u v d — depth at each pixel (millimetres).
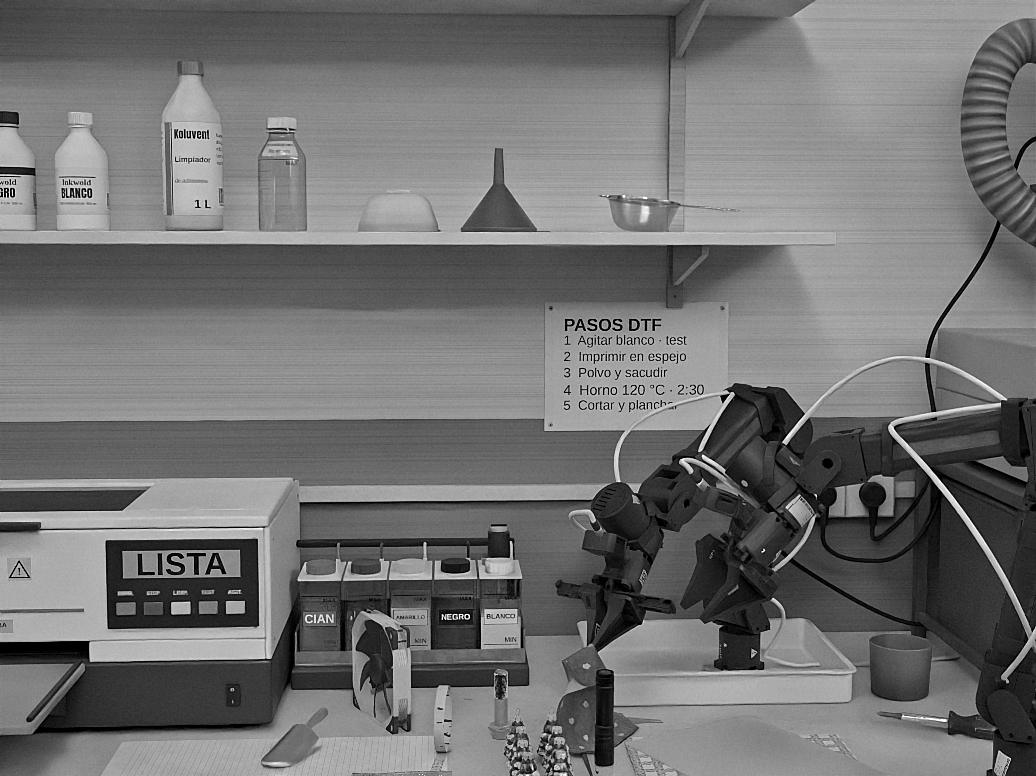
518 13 2221
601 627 1852
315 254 2264
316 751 1805
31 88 2215
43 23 2207
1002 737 1646
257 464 2292
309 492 2285
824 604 2367
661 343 2304
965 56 2291
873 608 2307
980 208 2317
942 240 2318
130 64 2220
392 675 1869
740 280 2306
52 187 2231
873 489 2282
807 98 2284
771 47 2272
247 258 2259
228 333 2269
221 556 1840
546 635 2346
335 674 2052
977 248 2323
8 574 1831
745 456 1714
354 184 2257
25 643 1937
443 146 2259
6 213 2039
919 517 2306
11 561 1830
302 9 2188
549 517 2327
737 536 1707
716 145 2283
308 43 2232
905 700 2005
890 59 2285
